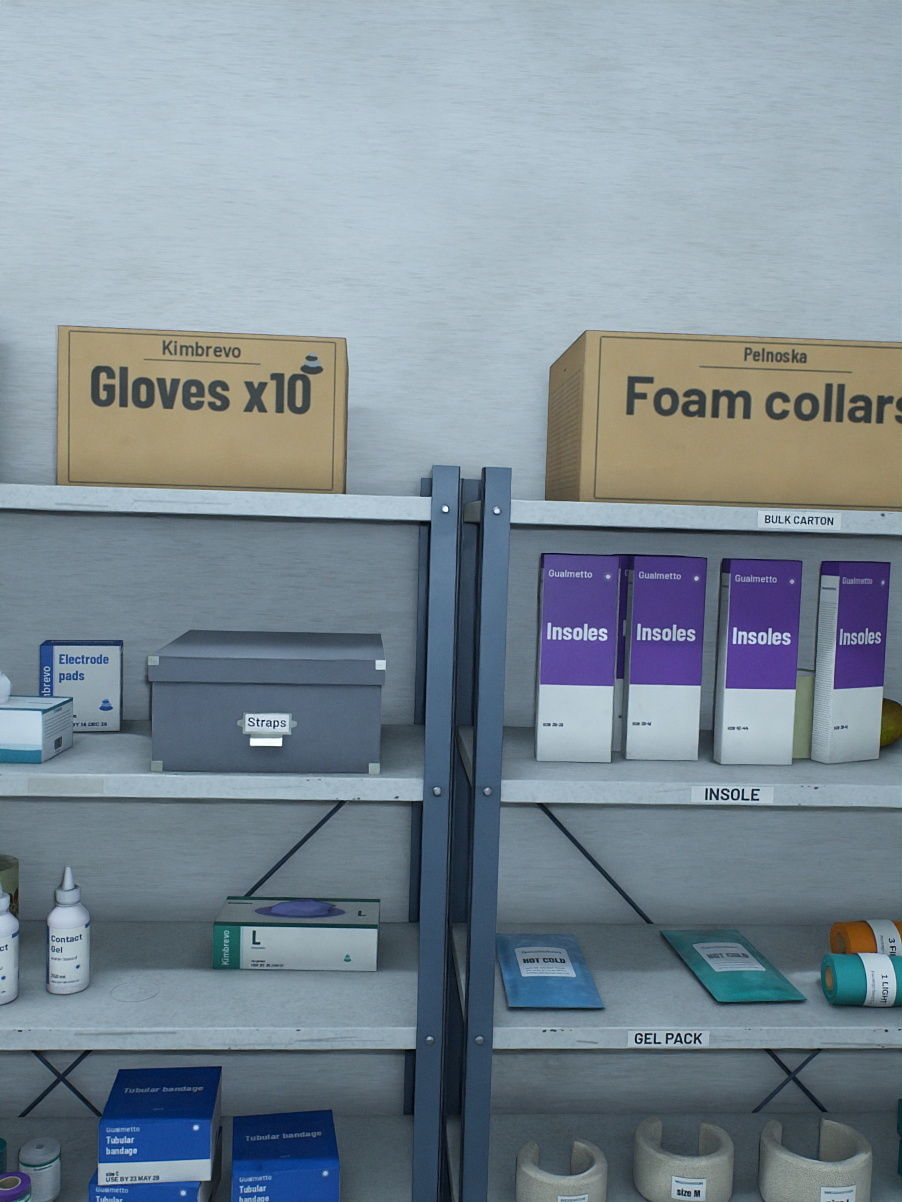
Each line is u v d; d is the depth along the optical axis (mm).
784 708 1512
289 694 1377
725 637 1502
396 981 1538
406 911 1795
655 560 1504
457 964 1612
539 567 1766
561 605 1481
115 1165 1443
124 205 1682
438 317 1725
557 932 1743
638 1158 1596
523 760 1500
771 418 1390
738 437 1390
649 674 1515
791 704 1513
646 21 1711
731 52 1723
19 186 1670
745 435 1391
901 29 1737
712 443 1389
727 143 1734
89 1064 1780
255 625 1743
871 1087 1870
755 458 1393
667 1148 1717
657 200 1733
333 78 1687
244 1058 1796
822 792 1410
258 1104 1803
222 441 1364
